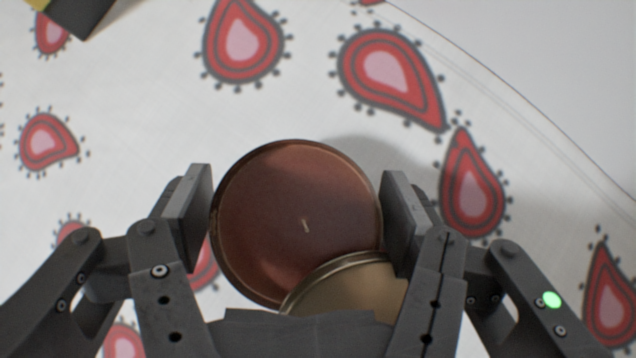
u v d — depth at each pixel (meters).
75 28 0.140
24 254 0.143
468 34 0.132
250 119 0.145
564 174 0.140
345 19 0.148
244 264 0.126
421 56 0.146
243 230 0.127
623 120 0.104
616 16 0.076
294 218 0.127
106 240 0.081
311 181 0.128
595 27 0.083
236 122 0.145
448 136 0.143
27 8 0.156
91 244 0.072
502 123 0.143
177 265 0.064
